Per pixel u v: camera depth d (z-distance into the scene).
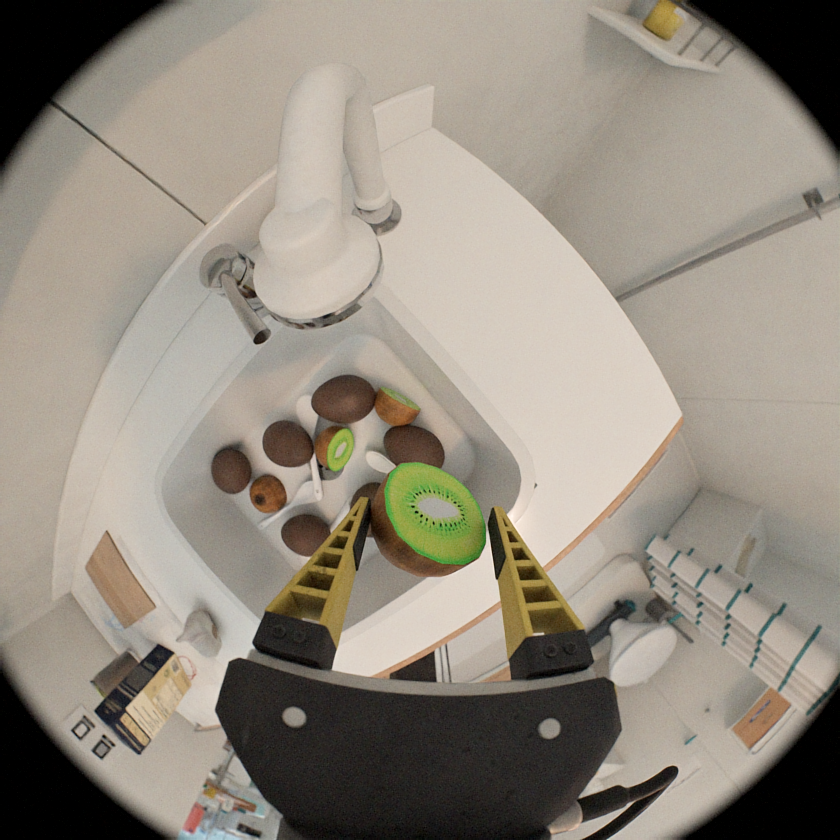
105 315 0.153
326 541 0.103
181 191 0.135
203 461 0.325
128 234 0.122
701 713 0.429
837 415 0.260
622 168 0.533
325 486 0.389
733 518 0.870
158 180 0.109
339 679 0.058
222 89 0.081
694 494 1.200
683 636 0.812
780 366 0.444
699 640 0.758
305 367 0.359
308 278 0.086
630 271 0.841
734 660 0.506
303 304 0.089
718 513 0.976
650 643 0.735
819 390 0.315
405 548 0.107
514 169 0.496
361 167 0.165
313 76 0.053
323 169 0.071
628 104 0.333
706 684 0.534
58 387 0.136
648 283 0.755
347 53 0.106
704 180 0.344
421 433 0.343
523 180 0.581
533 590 0.089
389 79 0.155
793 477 0.510
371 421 0.385
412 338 0.265
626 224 0.696
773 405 0.530
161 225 0.145
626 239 0.746
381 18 0.079
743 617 0.371
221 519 0.342
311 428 0.375
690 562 0.683
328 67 0.055
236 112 0.107
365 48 0.108
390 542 0.110
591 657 0.059
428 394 0.382
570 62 0.188
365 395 0.335
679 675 0.693
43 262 0.063
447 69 0.166
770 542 0.719
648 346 1.031
